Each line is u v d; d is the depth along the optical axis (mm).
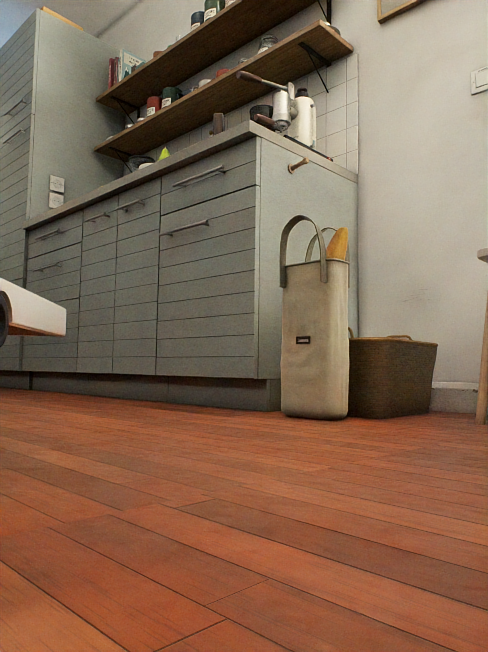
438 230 1788
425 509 489
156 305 1932
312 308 1388
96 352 2216
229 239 1675
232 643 245
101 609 277
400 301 1869
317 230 1360
